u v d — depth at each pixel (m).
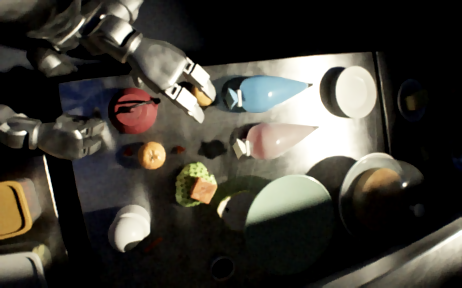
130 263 0.686
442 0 1.969
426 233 0.926
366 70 0.922
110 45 0.405
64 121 0.502
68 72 0.868
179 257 0.726
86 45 0.426
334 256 0.874
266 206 0.696
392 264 0.357
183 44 1.610
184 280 0.730
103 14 0.430
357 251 0.876
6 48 1.306
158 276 0.708
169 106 0.716
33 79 1.356
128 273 0.684
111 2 0.444
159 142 0.708
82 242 1.263
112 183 0.673
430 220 0.969
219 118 0.759
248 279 0.790
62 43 0.752
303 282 0.781
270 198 0.699
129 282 0.684
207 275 0.751
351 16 2.000
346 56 0.894
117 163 0.676
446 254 0.381
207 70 0.747
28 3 0.470
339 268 0.822
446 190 1.071
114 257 0.673
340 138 0.888
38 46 0.767
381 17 2.098
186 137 0.730
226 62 1.694
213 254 0.756
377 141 0.939
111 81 0.670
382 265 0.361
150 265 0.702
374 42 2.071
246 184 0.785
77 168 0.646
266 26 1.778
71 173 1.250
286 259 0.716
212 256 0.755
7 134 0.449
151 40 0.436
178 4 1.598
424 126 1.019
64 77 0.866
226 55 1.694
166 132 0.714
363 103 0.876
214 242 0.757
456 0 1.858
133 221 0.567
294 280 0.785
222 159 0.762
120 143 0.678
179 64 0.449
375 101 0.935
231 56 1.704
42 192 0.620
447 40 2.031
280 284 0.777
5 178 0.592
